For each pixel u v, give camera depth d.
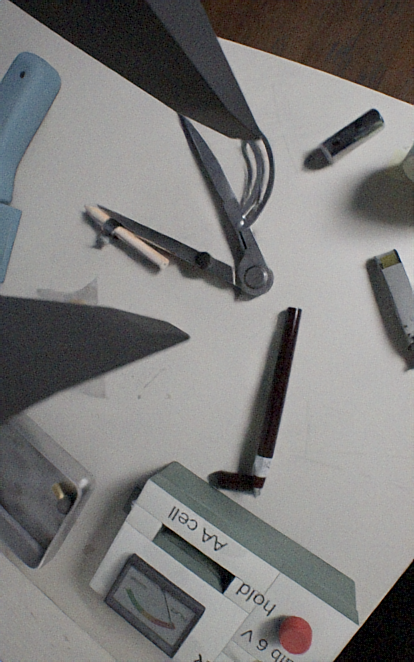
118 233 0.290
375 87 1.063
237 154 0.272
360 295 0.247
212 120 0.089
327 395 0.254
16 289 0.334
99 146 0.308
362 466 0.247
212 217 0.278
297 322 0.252
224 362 0.276
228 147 0.274
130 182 0.298
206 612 0.234
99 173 0.307
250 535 0.241
